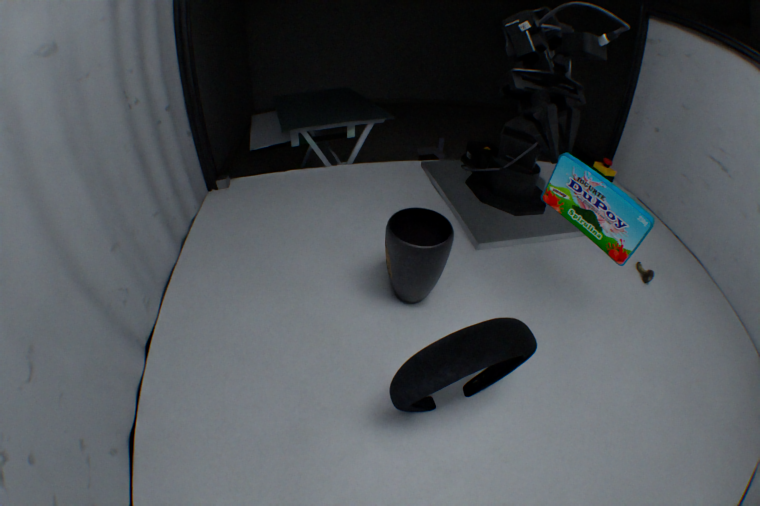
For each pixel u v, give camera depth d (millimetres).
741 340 317
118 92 261
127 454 209
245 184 688
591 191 299
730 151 362
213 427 275
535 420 299
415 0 3217
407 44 3702
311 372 348
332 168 759
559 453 262
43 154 138
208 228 553
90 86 195
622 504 184
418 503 233
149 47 316
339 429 296
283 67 3534
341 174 729
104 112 240
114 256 286
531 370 354
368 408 317
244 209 605
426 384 218
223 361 344
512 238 539
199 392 305
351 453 275
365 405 320
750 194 317
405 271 370
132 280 325
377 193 665
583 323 410
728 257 427
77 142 196
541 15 308
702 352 329
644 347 363
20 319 103
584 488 219
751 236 330
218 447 257
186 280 444
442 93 4375
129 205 331
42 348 128
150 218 393
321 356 366
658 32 460
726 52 230
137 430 241
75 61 149
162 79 386
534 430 290
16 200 103
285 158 2691
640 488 191
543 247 550
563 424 290
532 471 250
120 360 263
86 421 163
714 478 130
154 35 315
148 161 385
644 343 369
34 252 134
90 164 229
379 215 601
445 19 3491
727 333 346
